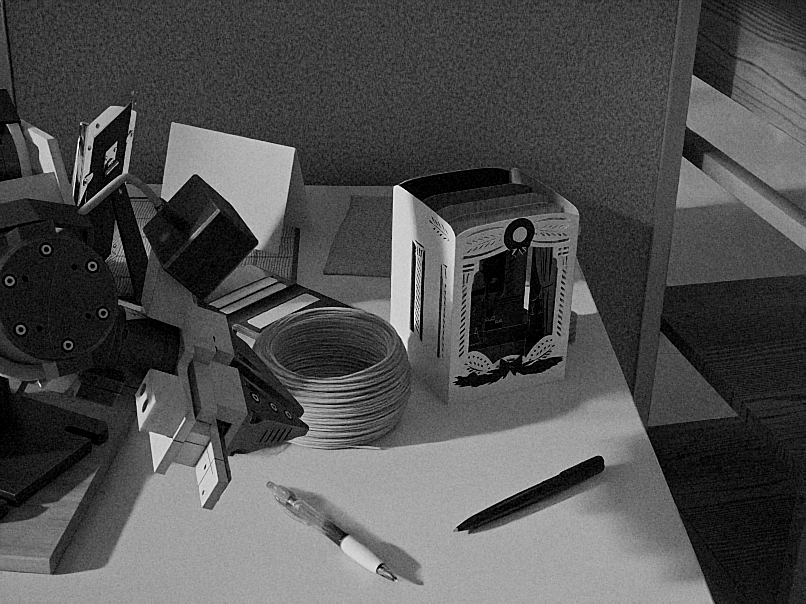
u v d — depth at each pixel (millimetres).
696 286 1749
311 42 1375
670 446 1793
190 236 696
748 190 1363
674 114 1424
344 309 1006
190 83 1389
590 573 822
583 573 822
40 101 1391
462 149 1436
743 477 1727
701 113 4026
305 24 1366
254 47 1375
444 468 927
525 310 1089
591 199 1469
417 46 1382
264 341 971
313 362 1023
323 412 923
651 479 921
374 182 1449
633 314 1537
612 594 804
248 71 1386
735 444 1802
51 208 661
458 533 857
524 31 1380
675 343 1632
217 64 1381
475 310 996
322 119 1414
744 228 3185
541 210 1000
